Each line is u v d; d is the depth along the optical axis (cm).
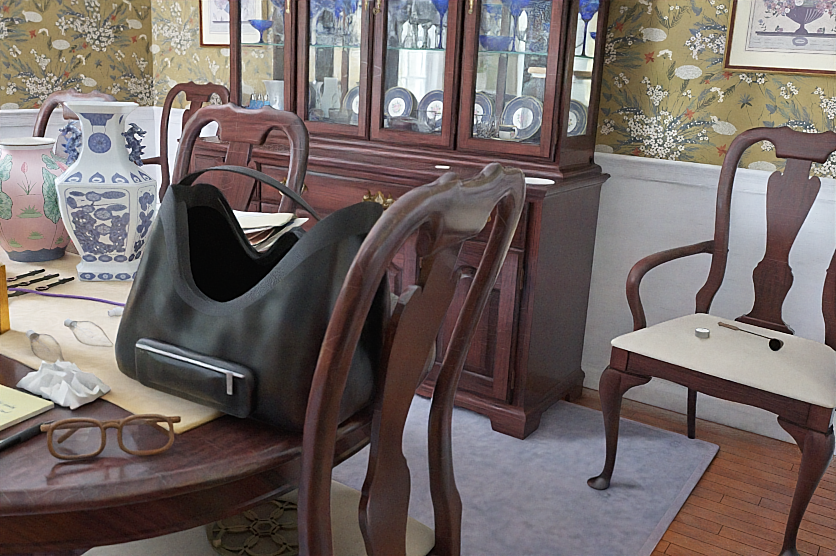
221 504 83.3
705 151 257.8
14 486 70.9
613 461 221.6
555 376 268.3
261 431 84.5
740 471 238.2
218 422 86.1
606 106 273.7
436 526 115.3
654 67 261.7
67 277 137.4
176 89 362.5
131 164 134.1
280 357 81.5
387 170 256.5
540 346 251.8
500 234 100.2
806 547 199.5
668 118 262.5
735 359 195.1
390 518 98.3
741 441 258.5
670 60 258.3
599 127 276.6
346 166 266.6
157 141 413.3
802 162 217.9
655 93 263.3
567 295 263.2
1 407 85.2
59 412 86.2
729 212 229.0
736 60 245.5
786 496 224.5
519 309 242.7
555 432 257.0
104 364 99.6
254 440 82.4
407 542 114.4
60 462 75.7
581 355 286.6
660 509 213.4
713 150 256.3
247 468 78.4
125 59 389.6
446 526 114.3
